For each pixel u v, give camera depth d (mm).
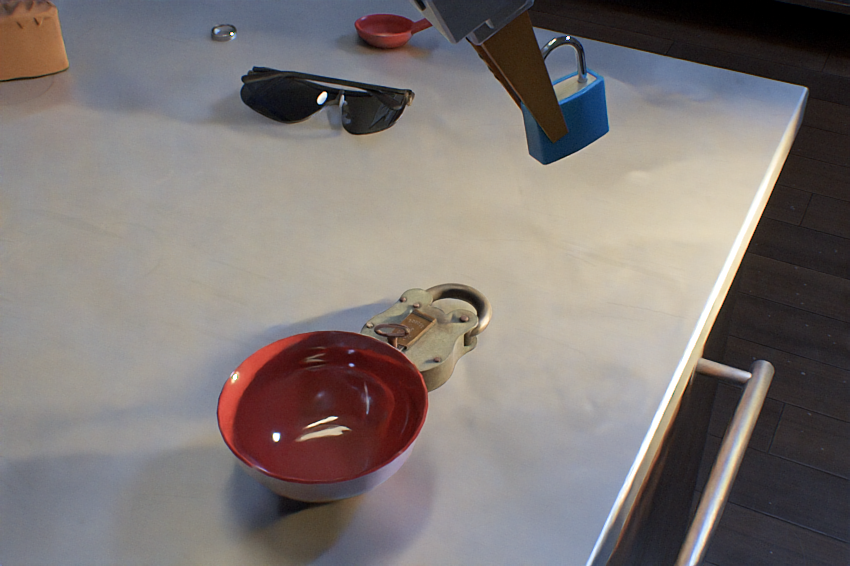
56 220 905
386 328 778
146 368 781
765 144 975
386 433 712
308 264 862
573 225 895
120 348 796
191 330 809
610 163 956
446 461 718
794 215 2296
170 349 795
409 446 651
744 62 2740
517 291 837
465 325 779
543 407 751
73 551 670
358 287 842
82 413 751
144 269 859
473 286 842
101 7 1168
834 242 2231
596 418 744
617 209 909
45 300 834
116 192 932
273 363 717
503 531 678
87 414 750
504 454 722
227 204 919
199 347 796
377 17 1114
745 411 938
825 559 1683
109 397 761
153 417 748
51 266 863
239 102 1032
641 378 770
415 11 1156
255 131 997
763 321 2065
